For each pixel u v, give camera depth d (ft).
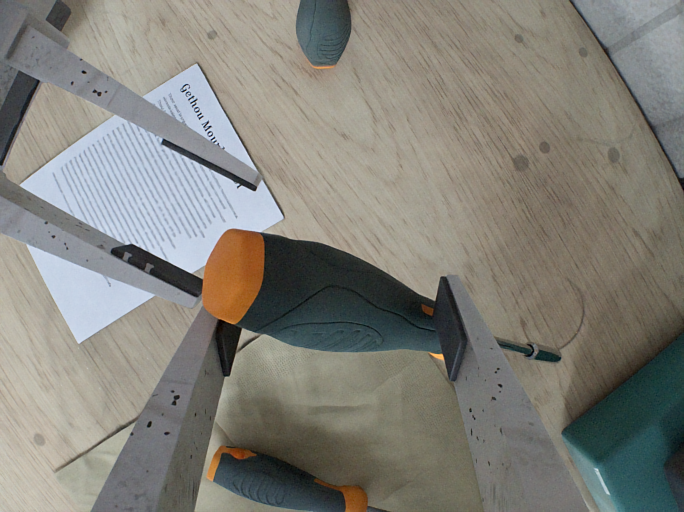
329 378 0.964
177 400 0.309
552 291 0.988
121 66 0.900
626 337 1.008
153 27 0.898
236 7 0.907
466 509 1.005
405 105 0.942
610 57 0.970
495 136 0.958
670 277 1.006
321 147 0.938
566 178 0.973
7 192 0.407
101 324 0.930
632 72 0.935
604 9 0.882
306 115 0.932
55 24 0.470
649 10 0.772
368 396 0.967
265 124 0.928
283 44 0.919
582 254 0.987
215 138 0.919
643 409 0.862
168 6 0.897
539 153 0.966
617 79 0.966
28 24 0.364
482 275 0.976
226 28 0.909
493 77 0.949
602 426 0.905
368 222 0.954
